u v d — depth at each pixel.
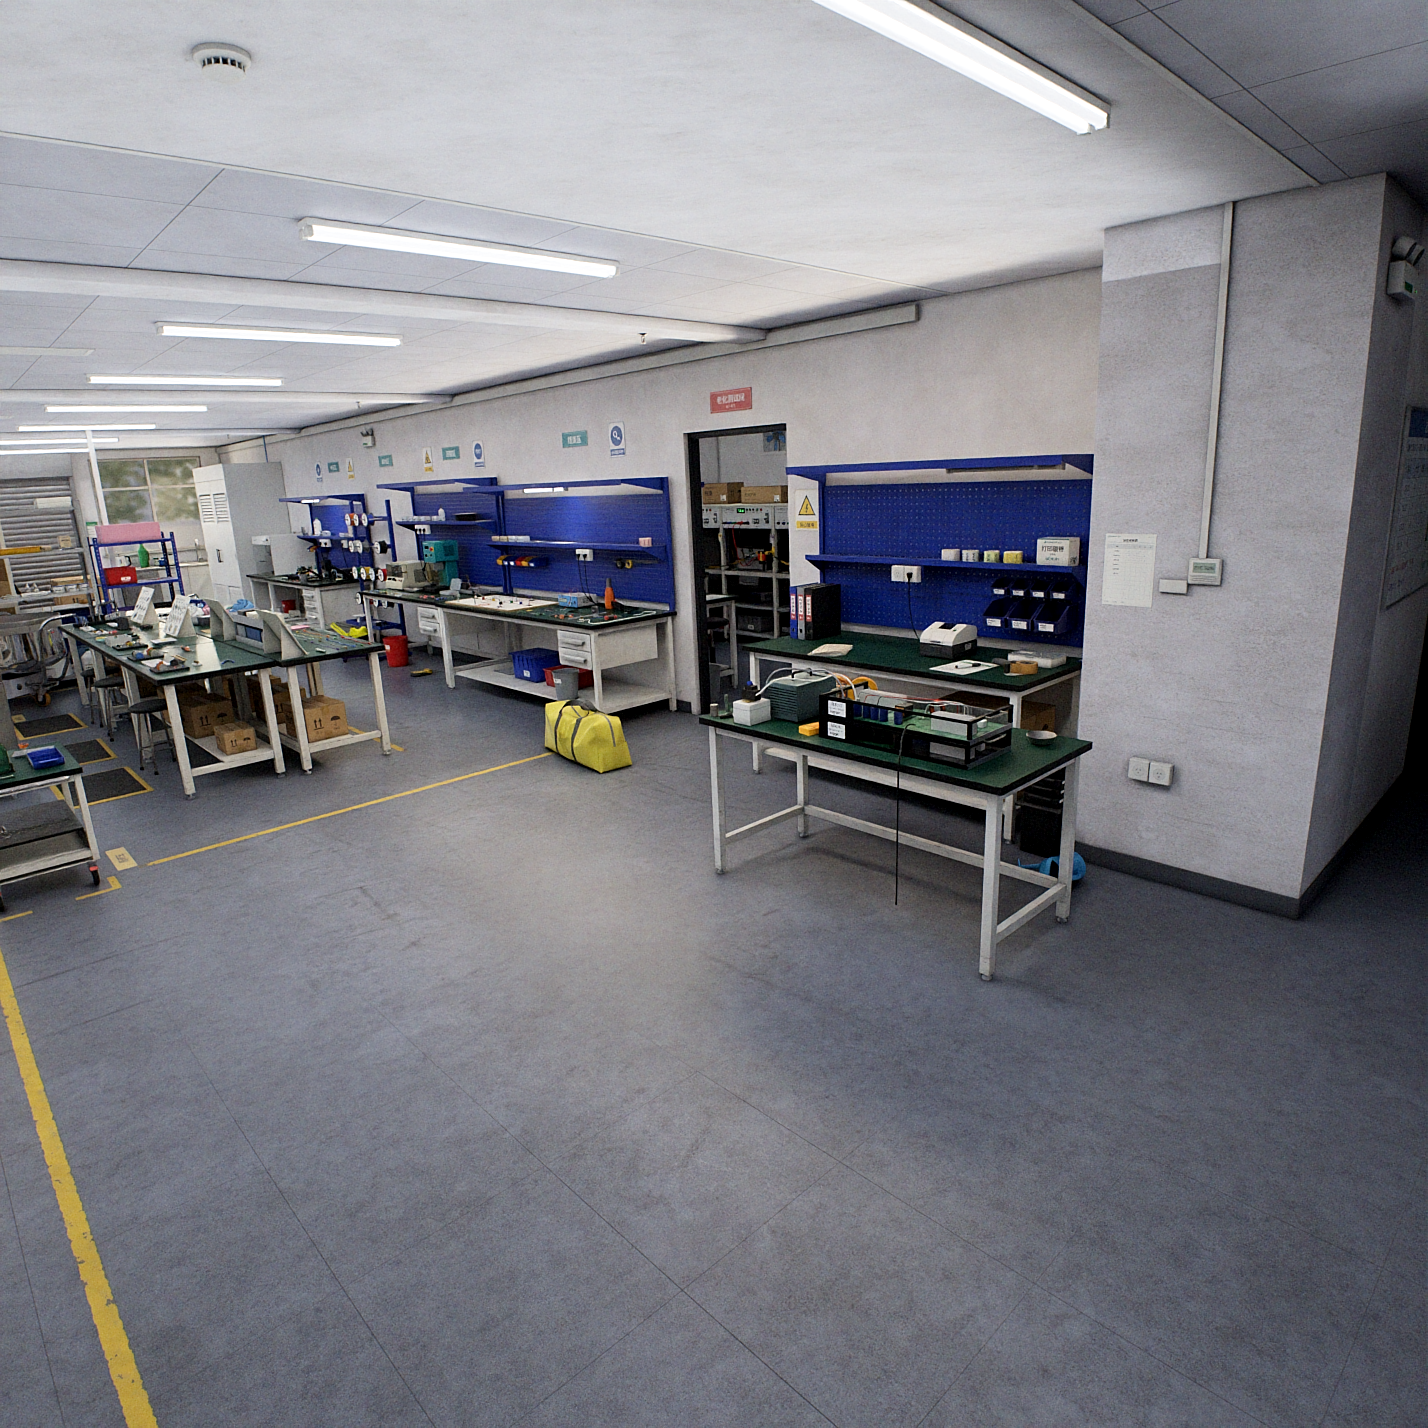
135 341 4.858
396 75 1.933
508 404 8.027
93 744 6.921
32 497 12.815
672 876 4.182
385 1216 2.261
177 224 2.871
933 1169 2.344
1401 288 2.978
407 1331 1.936
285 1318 1.973
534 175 2.637
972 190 2.957
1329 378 3.054
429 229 3.129
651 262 3.789
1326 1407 1.663
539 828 4.839
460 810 5.161
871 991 3.179
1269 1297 1.908
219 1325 1.957
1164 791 3.791
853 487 5.434
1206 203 3.160
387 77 1.940
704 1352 1.866
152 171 2.390
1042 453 4.582
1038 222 3.375
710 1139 2.494
